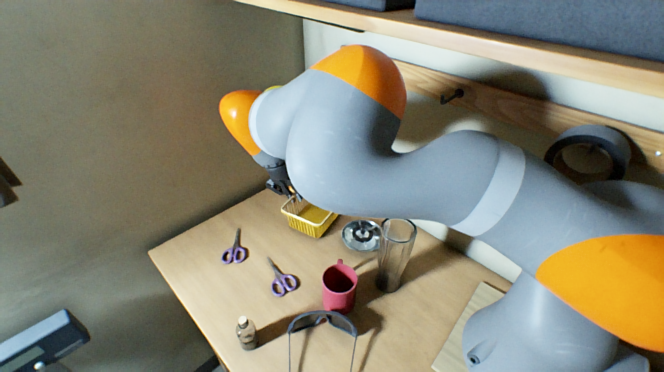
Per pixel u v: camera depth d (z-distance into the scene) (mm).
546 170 368
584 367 478
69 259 752
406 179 367
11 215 632
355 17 457
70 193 690
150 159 783
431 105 748
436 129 768
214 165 927
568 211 348
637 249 326
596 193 420
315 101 371
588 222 341
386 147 380
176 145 815
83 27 581
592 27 309
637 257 325
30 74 559
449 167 365
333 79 368
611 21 298
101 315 884
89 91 631
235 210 1005
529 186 357
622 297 332
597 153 559
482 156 364
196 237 912
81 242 754
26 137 594
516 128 636
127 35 634
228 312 732
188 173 877
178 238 908
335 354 663
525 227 363
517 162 365
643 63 288
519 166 363
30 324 756
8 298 696
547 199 353
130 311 949
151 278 950
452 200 368
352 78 360
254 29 824
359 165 363
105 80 642
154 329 1053
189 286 784
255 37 836
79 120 641
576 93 541
